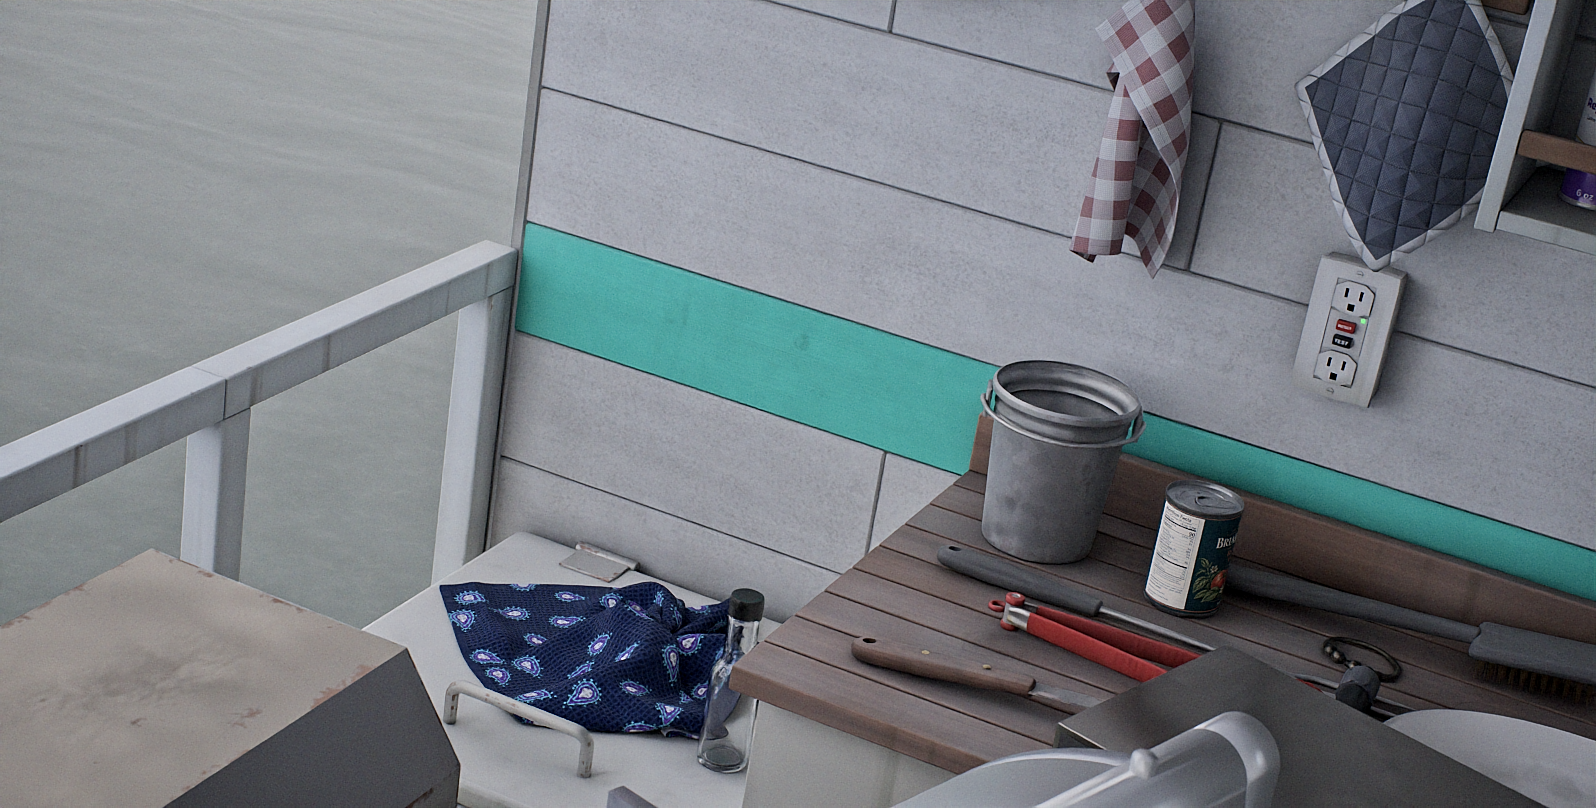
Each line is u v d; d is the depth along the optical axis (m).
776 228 2.379
